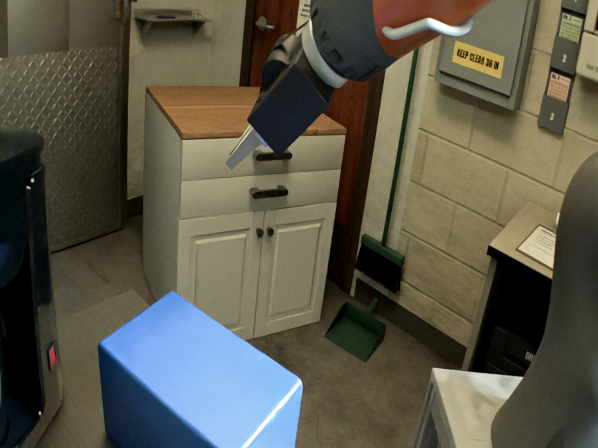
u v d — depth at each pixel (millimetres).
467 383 890
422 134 2199
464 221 2132
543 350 702
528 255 1440
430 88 2131
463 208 2125
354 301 2603
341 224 2612
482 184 2045
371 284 2542
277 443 440
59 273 2343
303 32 500
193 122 1834
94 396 532
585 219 604
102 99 2447
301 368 2105
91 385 544
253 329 2194
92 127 2446
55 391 491
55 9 2100
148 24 2565
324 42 466
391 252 2334
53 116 2250
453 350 2272
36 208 419
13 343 460
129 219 2921
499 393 877
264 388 439
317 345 2252
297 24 2571
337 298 2601
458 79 1924
